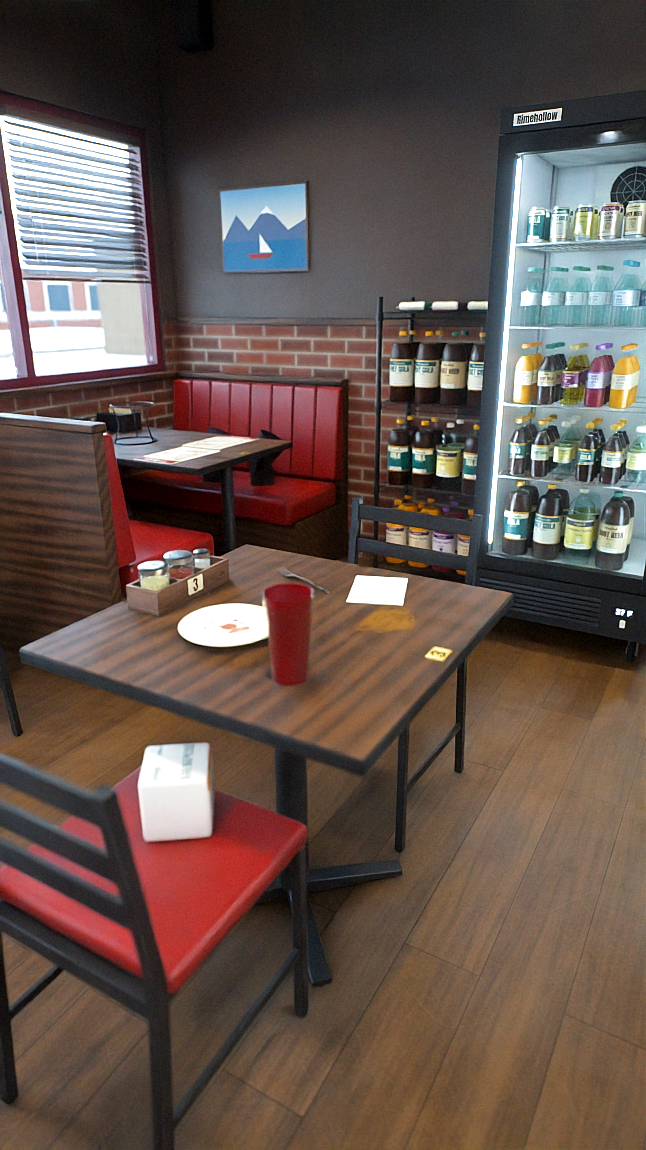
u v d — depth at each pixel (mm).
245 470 4379
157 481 4044
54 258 3590
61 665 1370
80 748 2420
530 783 2228
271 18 3538
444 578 3892
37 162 3410
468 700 2696
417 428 3591
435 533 3536
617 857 1929
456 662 1382
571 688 2775
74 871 1240
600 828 2036
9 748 2423
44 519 2712
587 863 1909
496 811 2107
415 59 3274
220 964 1624
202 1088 1191
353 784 2229
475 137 3249
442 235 3450
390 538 3667
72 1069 1403
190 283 4243
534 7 2989
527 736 2470
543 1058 1418
